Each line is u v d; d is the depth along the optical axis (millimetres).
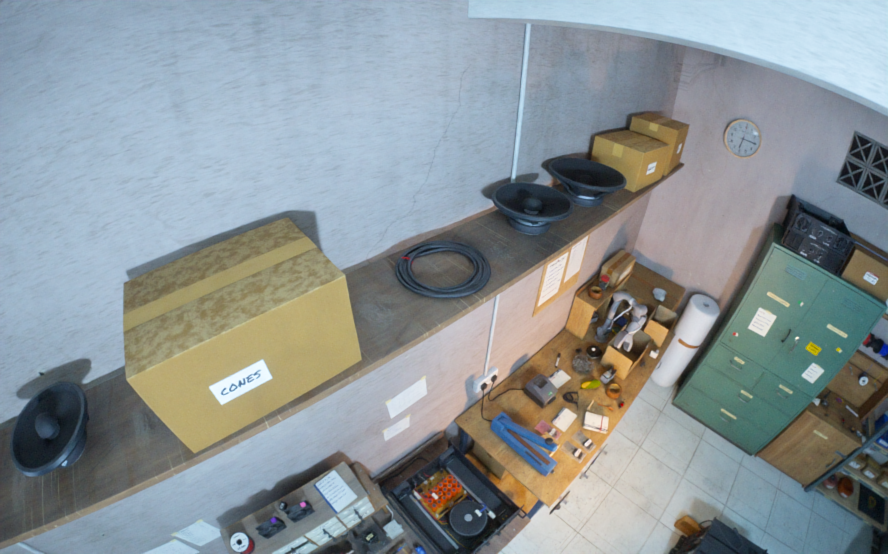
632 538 1915
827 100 1528
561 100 1356
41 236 395
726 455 2368
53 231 413
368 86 790
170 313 470
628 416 2869
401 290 908
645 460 2471
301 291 543
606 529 2009
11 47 238
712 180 2483
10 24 219
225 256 613
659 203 2945
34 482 295
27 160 335
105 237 502
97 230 485
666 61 2031
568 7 658
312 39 645
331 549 1347
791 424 1954
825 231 1550
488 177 1251
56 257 430
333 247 930
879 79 264
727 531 1480
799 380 1856
